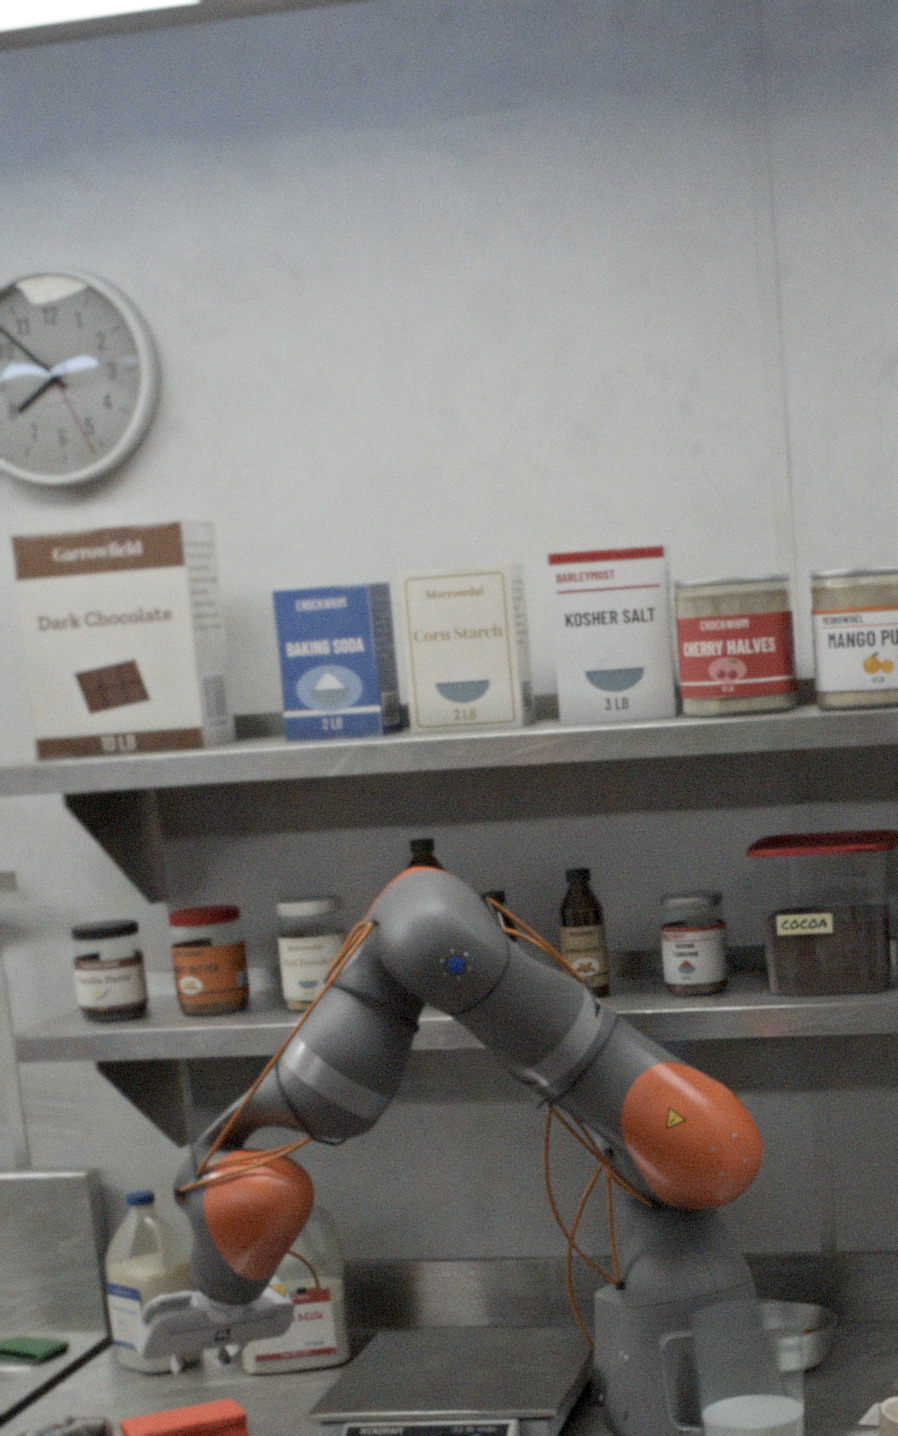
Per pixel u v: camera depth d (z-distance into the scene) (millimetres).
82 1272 3650
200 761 3166
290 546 3392
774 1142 3486
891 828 3352
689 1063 3478
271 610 3418
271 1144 3612
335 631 3212
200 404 3364
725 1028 3138
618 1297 3166
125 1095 3411
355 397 3327
